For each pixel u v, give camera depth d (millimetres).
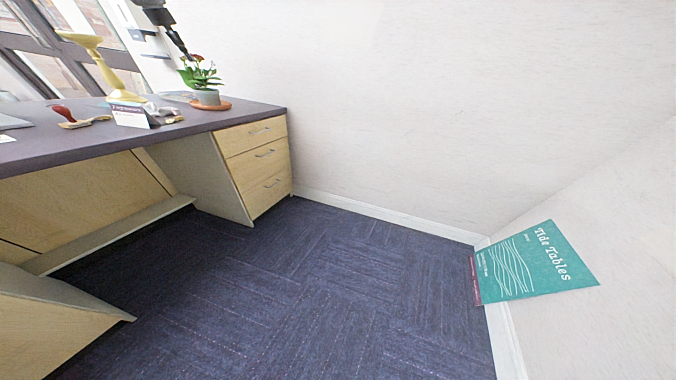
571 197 882
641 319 520
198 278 1005
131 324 814
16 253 790
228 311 895
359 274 1129
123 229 1010
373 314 955
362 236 1383
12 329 498
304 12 773
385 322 931
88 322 651
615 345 544
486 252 1196
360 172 1291
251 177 1071
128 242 1106
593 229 734
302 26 809
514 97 755
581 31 591
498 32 647
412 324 938
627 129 718
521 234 1035
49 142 474
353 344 844
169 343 777
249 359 764
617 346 539
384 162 1171
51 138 492
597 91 672
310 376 743
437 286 1122
